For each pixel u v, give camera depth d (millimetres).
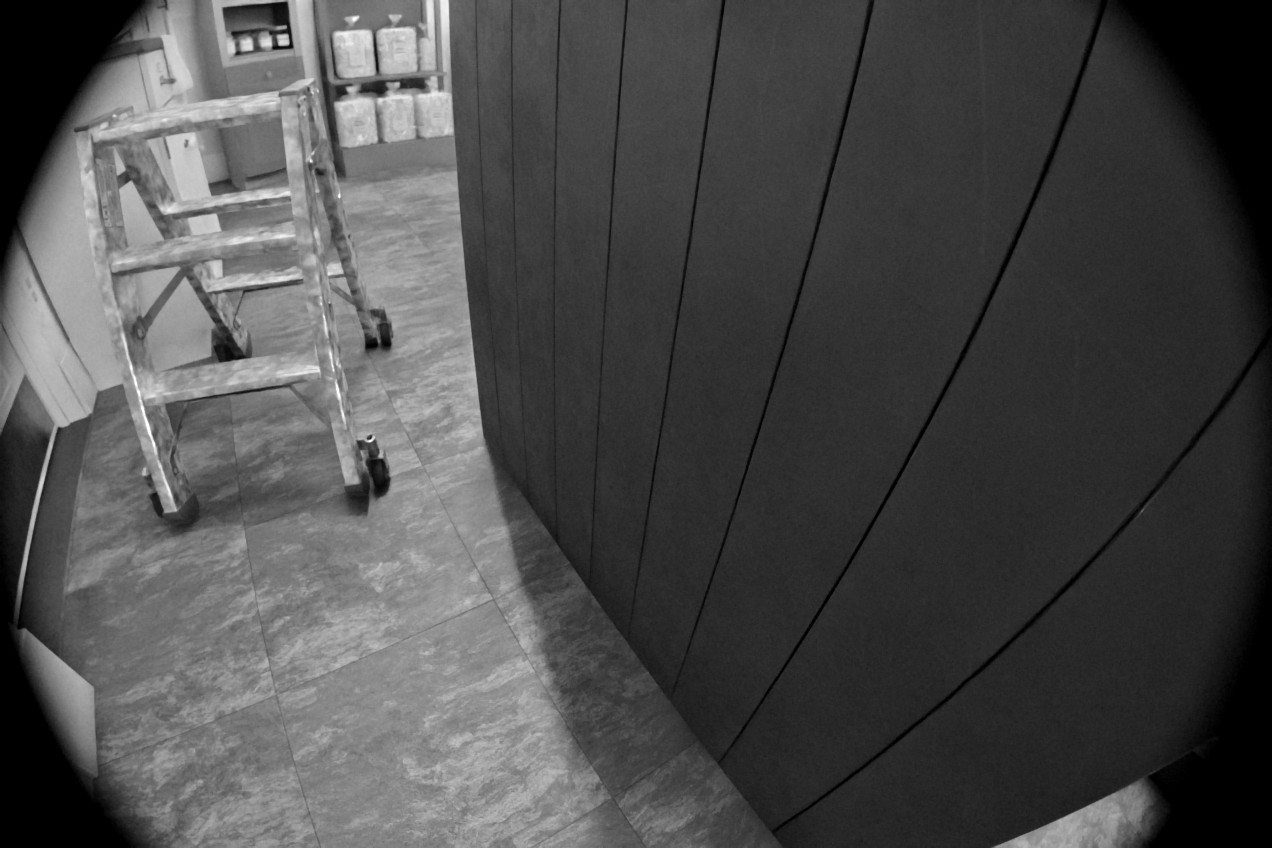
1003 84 225
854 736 487
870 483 387
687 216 459
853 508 408
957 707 371
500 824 687
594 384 712
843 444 398
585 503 877
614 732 810
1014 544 302
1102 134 197
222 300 1289
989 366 286
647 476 671
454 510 1123
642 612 827
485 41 662
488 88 698
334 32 2759
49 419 1103
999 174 245
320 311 934
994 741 348
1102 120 195
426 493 1151
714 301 467
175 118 740
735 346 463
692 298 490
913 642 394
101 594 843
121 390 1304
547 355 813
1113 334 224
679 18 383
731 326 459
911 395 336
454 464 1226
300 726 747
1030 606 302
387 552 1023
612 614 945
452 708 810
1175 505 217
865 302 343
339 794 682
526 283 795
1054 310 246
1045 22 196
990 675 340
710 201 430
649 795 740
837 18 283
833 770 532
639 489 701
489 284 933
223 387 917
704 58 379
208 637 829
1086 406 245
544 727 805
